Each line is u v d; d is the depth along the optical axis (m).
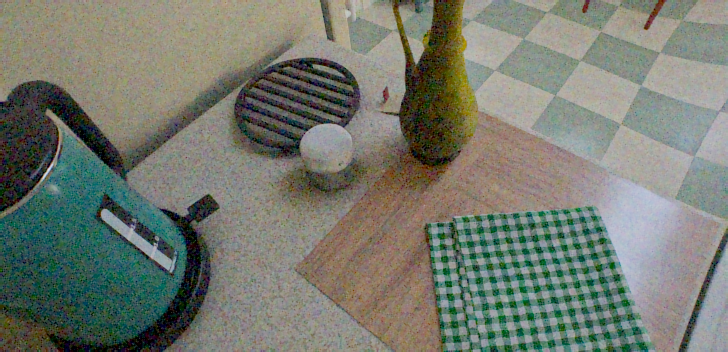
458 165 0.494
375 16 2.305
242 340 0.396
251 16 0.619
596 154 1.598
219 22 0.581
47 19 0.413
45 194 0.263
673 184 1.479
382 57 2.083
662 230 0.416
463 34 2.130
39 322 0.320
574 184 0.462
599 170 0.469
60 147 0.277
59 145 0.277
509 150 0.500
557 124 1.708
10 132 0.274
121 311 0.344
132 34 0.489
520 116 1.755
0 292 0.275
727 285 0.388
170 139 0.572
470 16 2.220
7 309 0.297
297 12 0.688
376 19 2.287
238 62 0.643
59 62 0.438
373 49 2.129
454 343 0.372
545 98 1.803
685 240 0.407
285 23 0.679
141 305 0.358
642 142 1.610
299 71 0.632
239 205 0.492
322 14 0.738
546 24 2.122
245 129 0.543
